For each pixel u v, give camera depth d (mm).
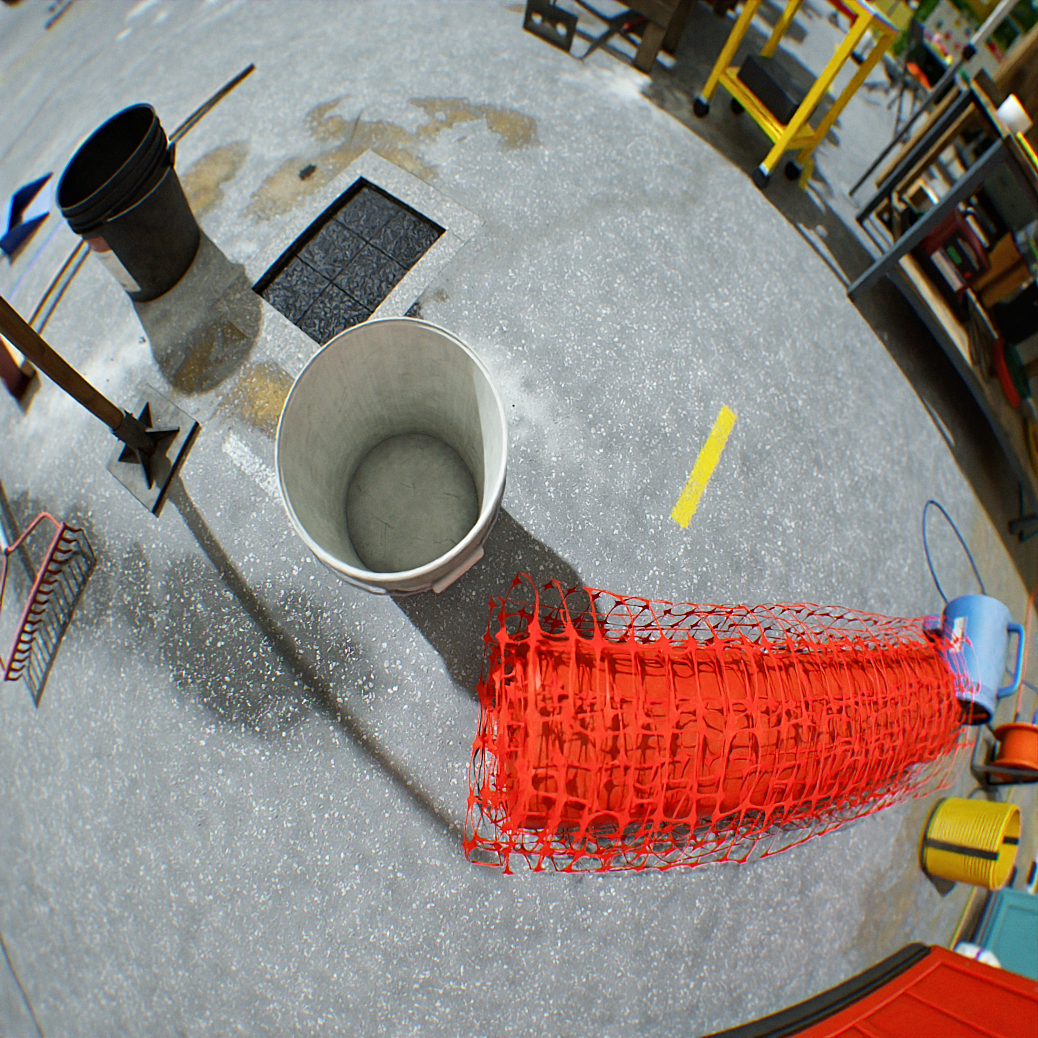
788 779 587
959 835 795
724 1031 705
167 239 745
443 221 1039
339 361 563
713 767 617
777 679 700
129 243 649
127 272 705
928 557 1163
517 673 638
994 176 2032
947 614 1019
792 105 1107
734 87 1213
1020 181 604
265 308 890
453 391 675
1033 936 598
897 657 782
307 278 951
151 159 583
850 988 741
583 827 517
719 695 657
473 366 580
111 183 509
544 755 570
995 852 631
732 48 1120
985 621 868
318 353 521
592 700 579
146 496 726
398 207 1049
